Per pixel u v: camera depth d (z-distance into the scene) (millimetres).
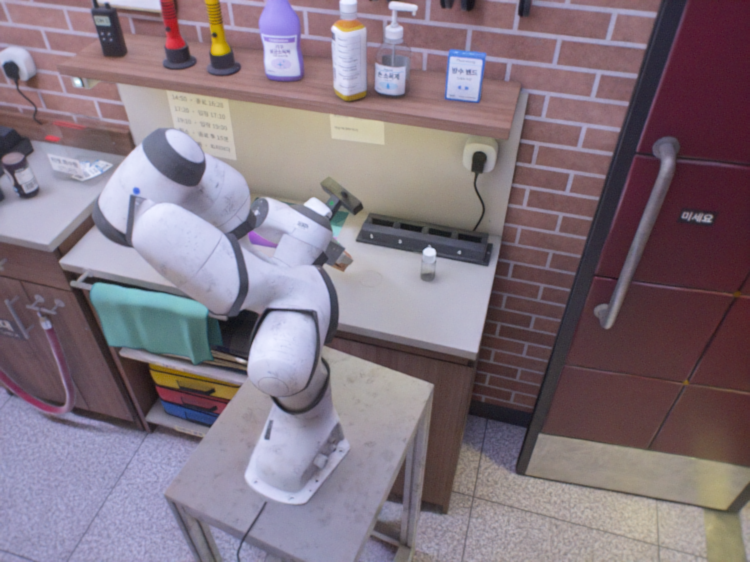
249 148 1803
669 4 1075
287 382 949
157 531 2060
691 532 2055
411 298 1584
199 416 2189
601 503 2129
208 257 932
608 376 1744
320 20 1493
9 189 1828
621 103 1424
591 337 1653
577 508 2116
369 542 2032
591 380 1770
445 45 1448
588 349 1686
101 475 2206
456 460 1854
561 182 1604
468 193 1693
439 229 1711
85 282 1783
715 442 1851
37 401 2286
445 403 1645
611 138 1487
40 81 1871
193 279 929
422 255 1704
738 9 1054
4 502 2134
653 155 1271
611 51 1354
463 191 1694
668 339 1603
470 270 1660
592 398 1823
